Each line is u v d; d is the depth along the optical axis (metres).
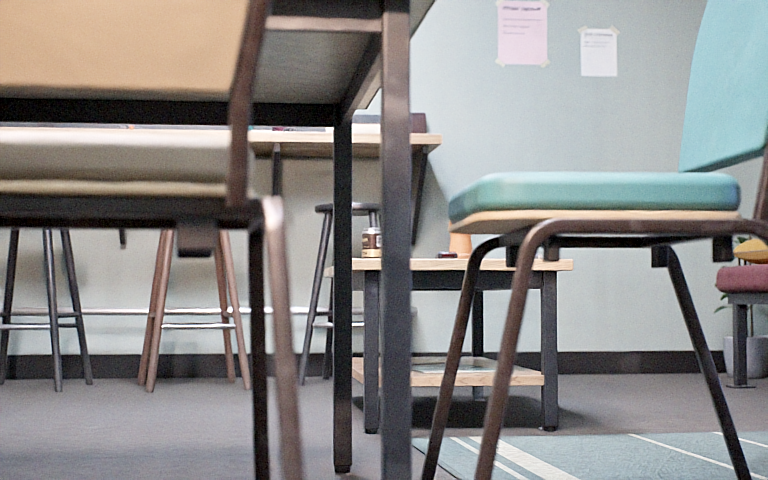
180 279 4.792
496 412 1.399
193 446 2.567
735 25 1.697
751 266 4.030
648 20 5.083
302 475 1.006
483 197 1.483
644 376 4.835
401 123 1.414
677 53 5.091
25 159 1.085
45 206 1.096
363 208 4.349
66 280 4.738
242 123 1.081
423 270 2.822
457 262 2.801
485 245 1.829
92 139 1.100
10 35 1.032
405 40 1.420
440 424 1.823
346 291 2.193
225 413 3.301
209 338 4.793
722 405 1.860
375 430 2.798
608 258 5.008
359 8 1.425
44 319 4.720
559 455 2.373
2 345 4.400
